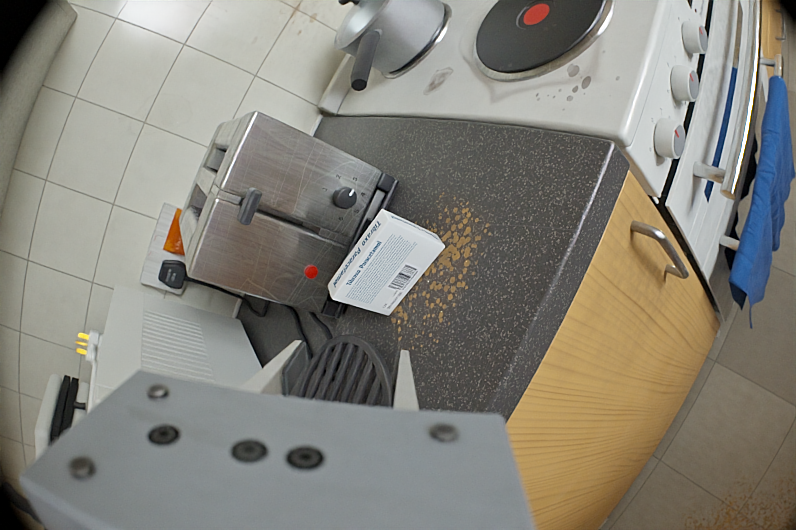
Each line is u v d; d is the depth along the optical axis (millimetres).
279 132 358
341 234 433
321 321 481
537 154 323
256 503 62
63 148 478
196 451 72
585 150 287
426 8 490
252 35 596
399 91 556
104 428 70
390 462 78
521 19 390
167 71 541
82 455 59
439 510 66
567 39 329
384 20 474
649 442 703
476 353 317
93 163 523
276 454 76
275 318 618
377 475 74
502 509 66
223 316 688
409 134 477
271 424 86
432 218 401
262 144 354
